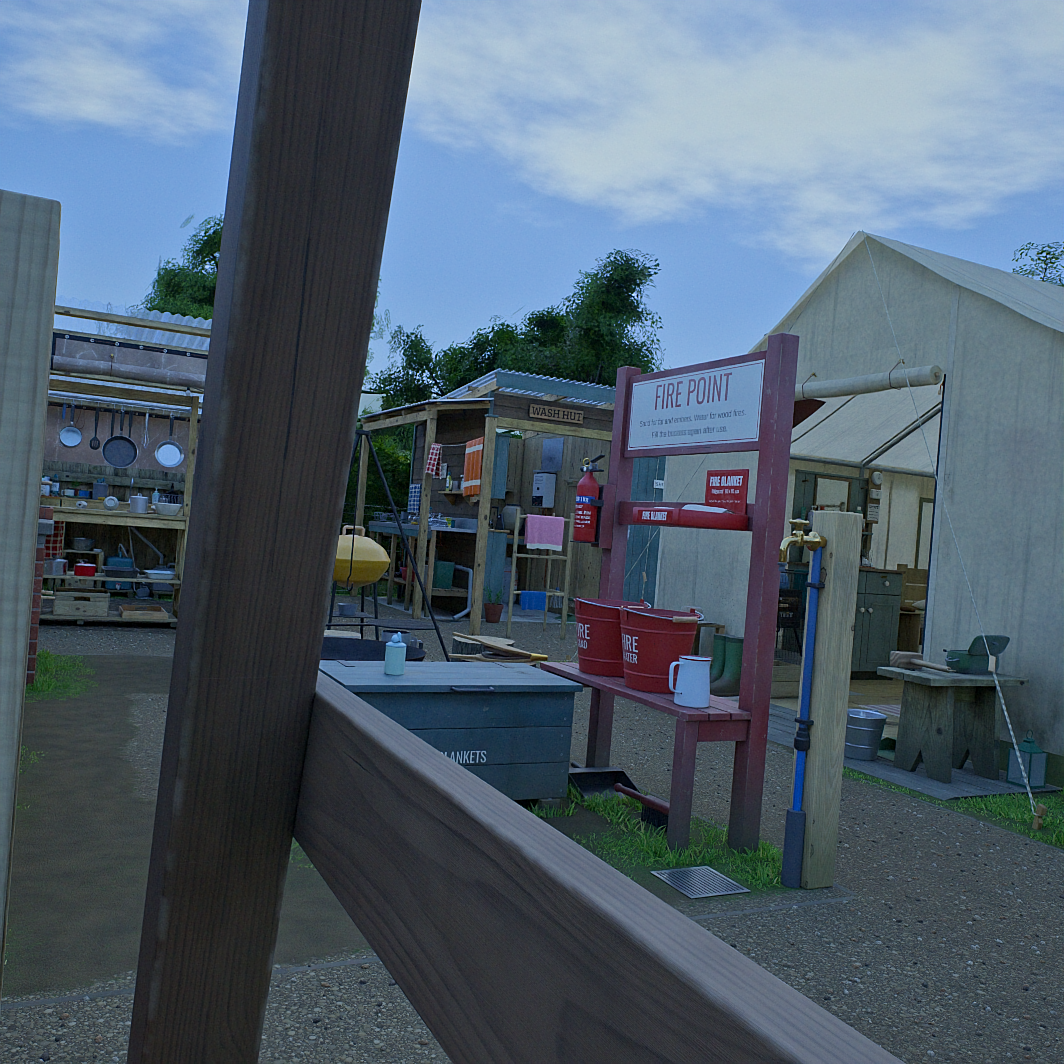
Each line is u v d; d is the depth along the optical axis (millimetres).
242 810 543
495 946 316
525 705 3234
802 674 2817
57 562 6868
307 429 494
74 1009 1796
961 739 4446
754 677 3011
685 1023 225
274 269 464
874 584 7362
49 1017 1762
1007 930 2557
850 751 4510
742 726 3011
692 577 6769
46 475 9361
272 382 480
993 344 4717
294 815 559
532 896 296
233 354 469
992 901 2770
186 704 514
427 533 9648
